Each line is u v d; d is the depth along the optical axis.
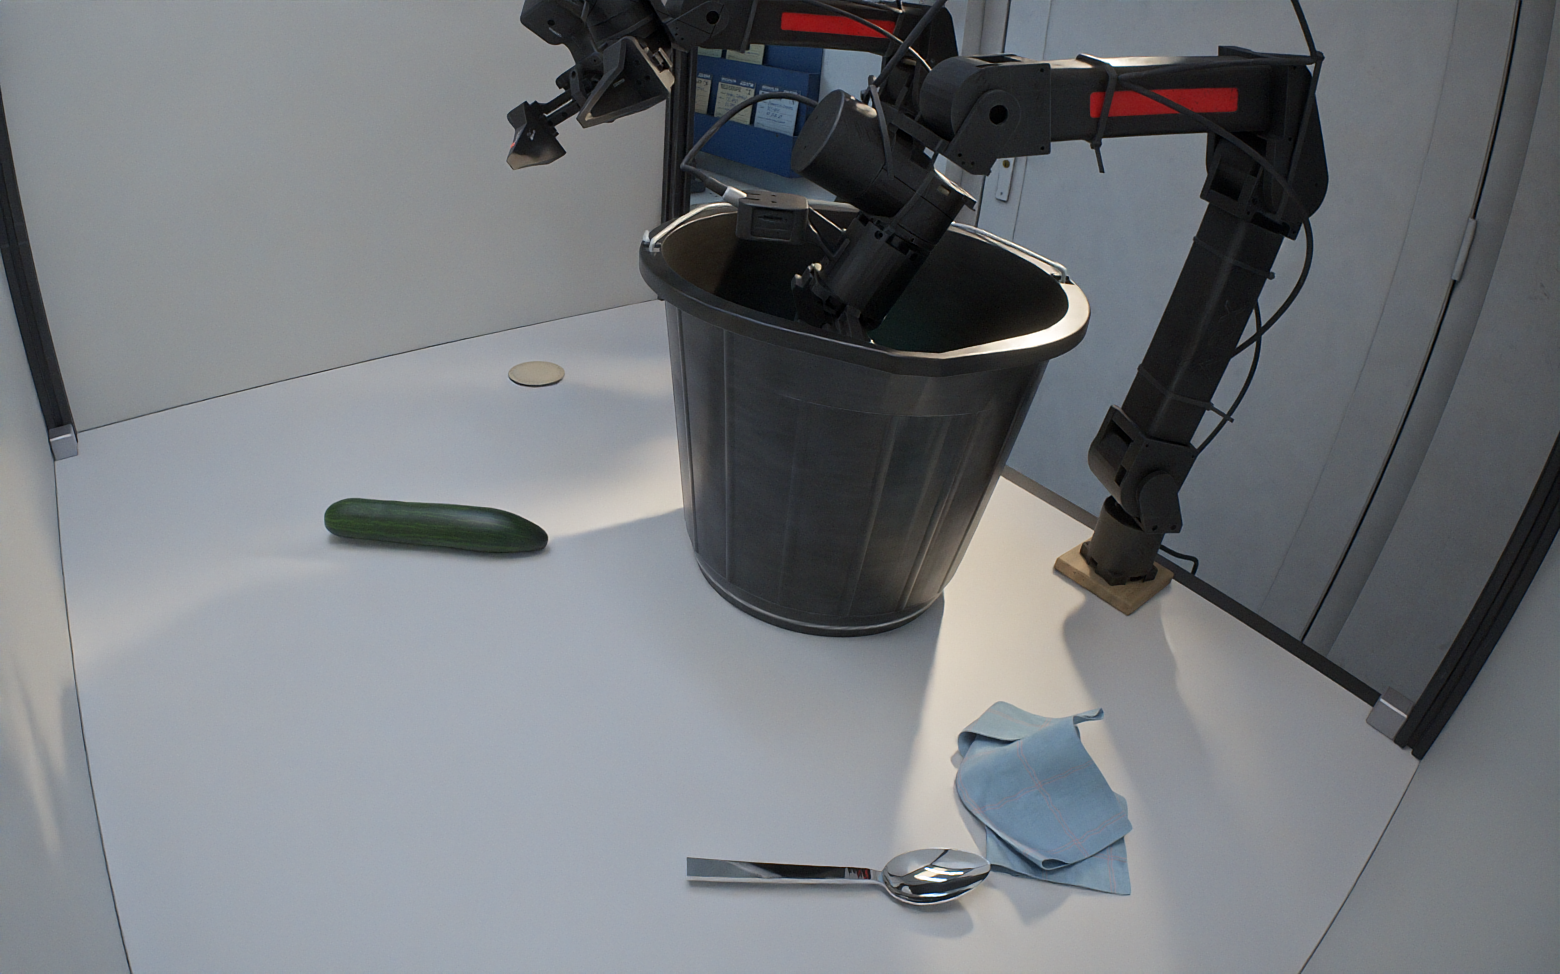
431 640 0.671
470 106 1.026
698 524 0.701
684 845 0.516
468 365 1.101
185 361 0.980
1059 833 0.504
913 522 0.599
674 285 0.573
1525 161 0.838
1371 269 1.147
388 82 0.960
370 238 1.038
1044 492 0.875
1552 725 0.200
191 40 0.823
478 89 1.021
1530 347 0.902
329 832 0.514
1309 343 1.279
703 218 0.723
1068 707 0.609
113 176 0.843
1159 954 0.429
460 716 0.604
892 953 0.448
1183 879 0.472
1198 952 0.426
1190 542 1.580
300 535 0.783
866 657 0.661
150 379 0.965
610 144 1.153
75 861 0.401
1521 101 0.844
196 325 0.969
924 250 0.581
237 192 0.926
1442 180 0.997
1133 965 0.426
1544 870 0.133
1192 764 0.553
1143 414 0.648
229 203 0.927
